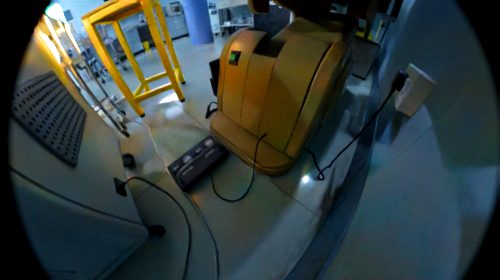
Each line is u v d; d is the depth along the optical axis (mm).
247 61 368
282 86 332
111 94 1040
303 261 241
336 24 418
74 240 73
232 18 2474
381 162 225
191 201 372
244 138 467
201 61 1260
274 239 310
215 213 357
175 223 332
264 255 285
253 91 400
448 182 56
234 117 510
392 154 194
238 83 427
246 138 467
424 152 107
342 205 281
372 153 299
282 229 326
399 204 113
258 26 1636
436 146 87
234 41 389
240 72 402
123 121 670
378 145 284
